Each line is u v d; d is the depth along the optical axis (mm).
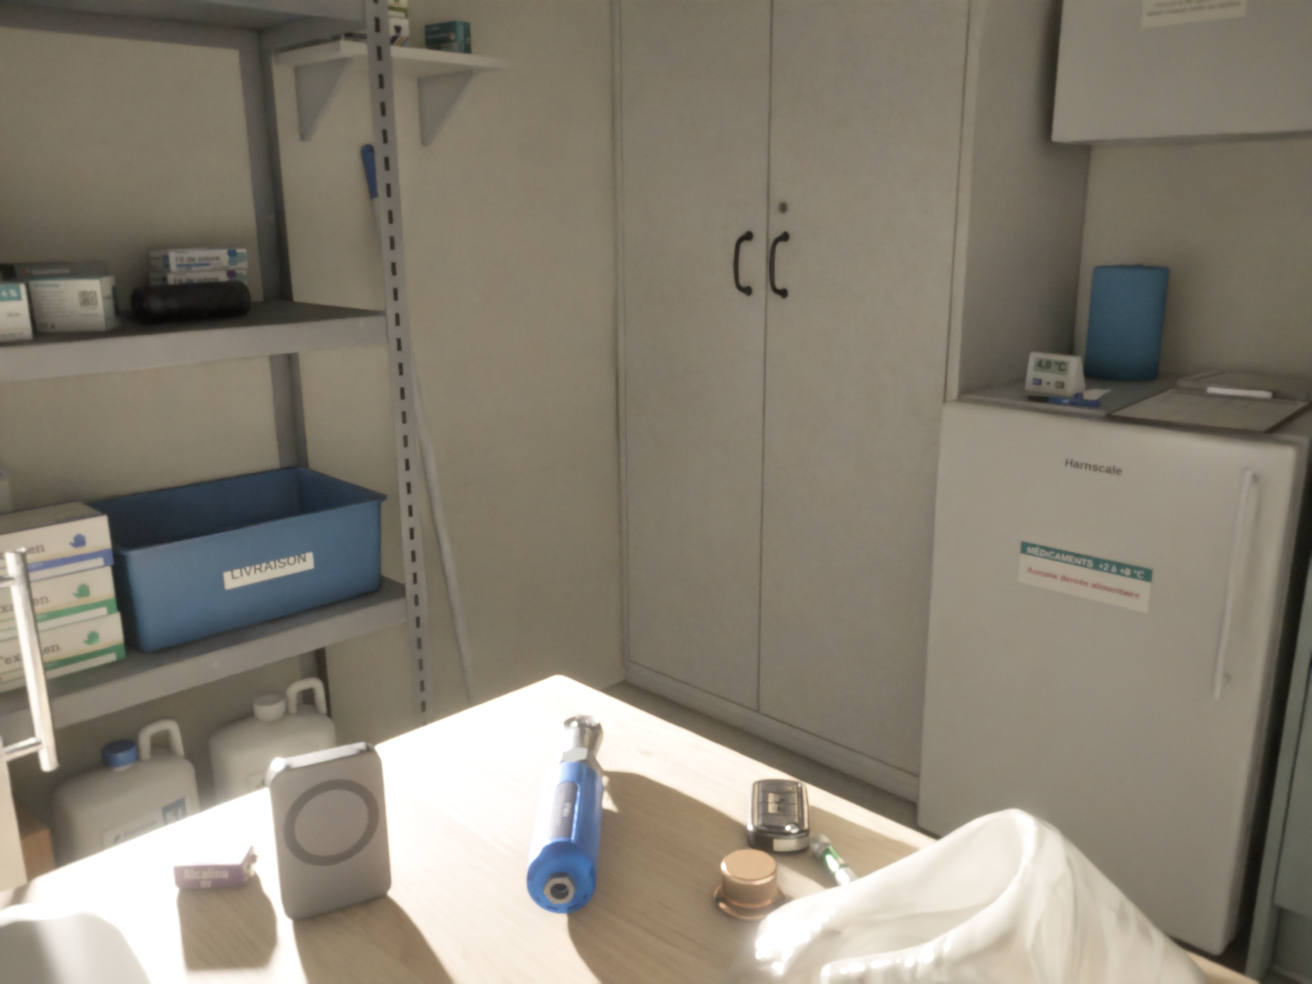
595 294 2483
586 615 2648
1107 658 1715
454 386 2254
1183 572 1607
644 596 2652
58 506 1533
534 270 2347
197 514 1856
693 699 2611
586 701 950
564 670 2628
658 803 788
